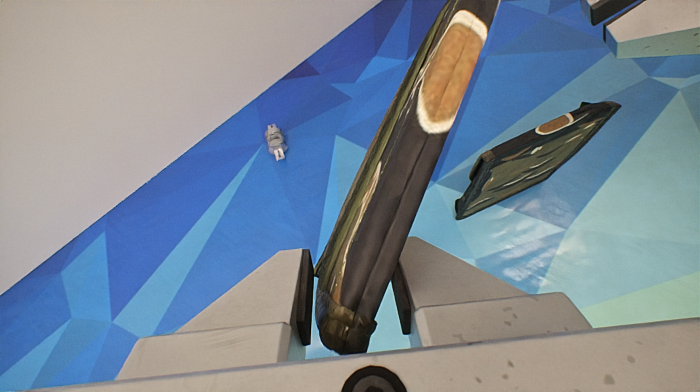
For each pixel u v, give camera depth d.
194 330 0.068
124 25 0.344
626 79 0.500
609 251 0.384
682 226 0.390
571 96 0.493
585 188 0.423
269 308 0.072
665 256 0.376
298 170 0.471
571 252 0.387
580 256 0.384
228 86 0.489
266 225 0.435
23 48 0.297
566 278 0.374
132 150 0.435
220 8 0.410
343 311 0.071
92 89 0.358
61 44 0.315
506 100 0.499
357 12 0.606
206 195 0.464
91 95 0.360
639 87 0.491
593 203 0.412
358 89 0.535
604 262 0.379
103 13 0.325
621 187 0.419
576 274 0.375
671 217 0.396
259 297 0.076
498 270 0.384
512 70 0.527
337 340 0.070
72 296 0.411
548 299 0.063
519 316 0.060
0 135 0.322
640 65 0.510
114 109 0.387
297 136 0.500
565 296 0.063
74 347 0.382
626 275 0.370
